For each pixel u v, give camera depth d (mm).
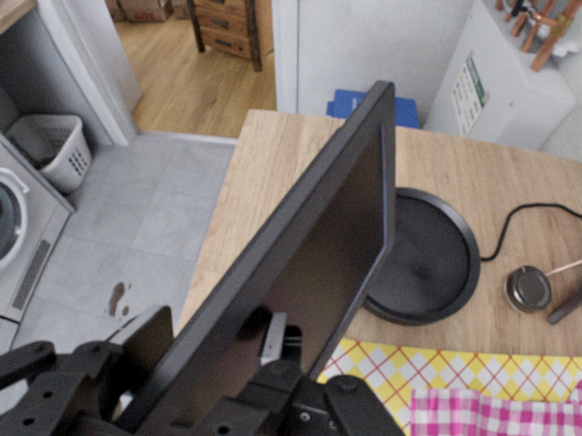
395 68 1069
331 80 1170
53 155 1632
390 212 225
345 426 62
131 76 1796
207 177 1592
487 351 318
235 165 461
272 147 477
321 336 197
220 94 1928
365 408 67
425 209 398
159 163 1650
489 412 280
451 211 390
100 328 1206
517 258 374
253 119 510
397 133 489
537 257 373
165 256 1373
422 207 399
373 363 317
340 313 214
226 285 103
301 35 1028
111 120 1552
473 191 430
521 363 304
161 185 1574
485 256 378
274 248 109
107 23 1471
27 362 75
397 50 1006
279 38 1052
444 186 435
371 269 243
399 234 380
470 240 369
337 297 195
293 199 118
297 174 450
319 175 122
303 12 954
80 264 1355
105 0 2362
